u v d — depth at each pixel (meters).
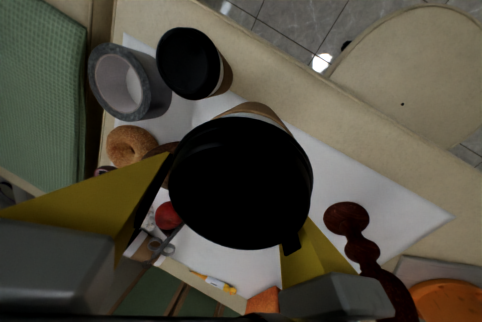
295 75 0.234
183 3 0.230
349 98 0.236
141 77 0.227
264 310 0.381
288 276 0.076
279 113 0.257
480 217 0.254
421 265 0.296
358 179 0.269
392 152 0.245
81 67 0.280
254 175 0.058
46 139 0.353
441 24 0.311
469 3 0.615
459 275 0.288
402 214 0.276
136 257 0.389
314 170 0.279
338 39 0.733
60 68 0.280
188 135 0.063
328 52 0.759
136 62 0.221
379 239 0.304
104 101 0.254
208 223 0.074
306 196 0.058
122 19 0.252
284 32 0.764
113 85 0.268
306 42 0.761
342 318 0.056
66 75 0.283
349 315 0.051
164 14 0.238
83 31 0.255
